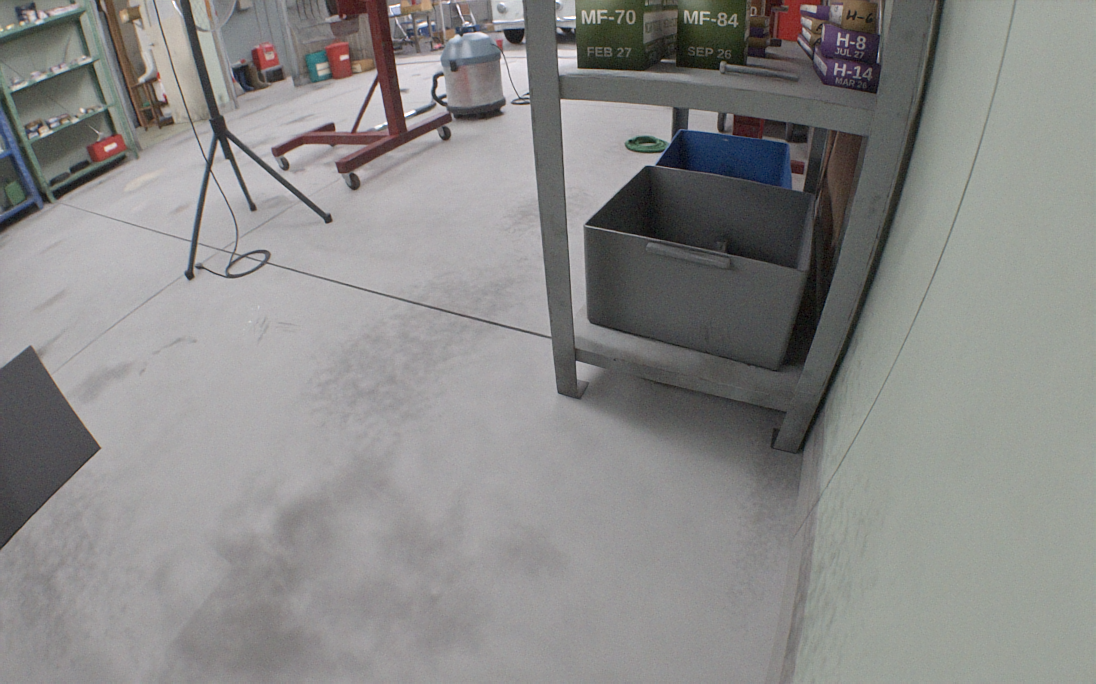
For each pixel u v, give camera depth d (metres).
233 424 0.790
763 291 0.651
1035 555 0.132
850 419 0.498
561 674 0.479
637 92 0.503
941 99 0.343
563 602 0.557
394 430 0.795
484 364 0.930
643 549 0.617
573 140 2.073
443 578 0.581
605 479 0.715
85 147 2.764
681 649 0.499
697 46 0.548
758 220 0.898
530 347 0.968
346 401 0.849
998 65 0.230
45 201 2.503
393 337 1.002
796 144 2.047
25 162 2.285
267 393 0.861
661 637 0.513
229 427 0.783
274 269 1.269
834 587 0.367
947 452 0.243
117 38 4.125
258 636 0.480
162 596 0.496
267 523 0.627
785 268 0.616
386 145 1.807
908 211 0.422
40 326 1.072
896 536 0.279
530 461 0.745
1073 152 0.153
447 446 0.769
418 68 4.638
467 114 2.604
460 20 9.487
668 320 0.756
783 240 0.897
